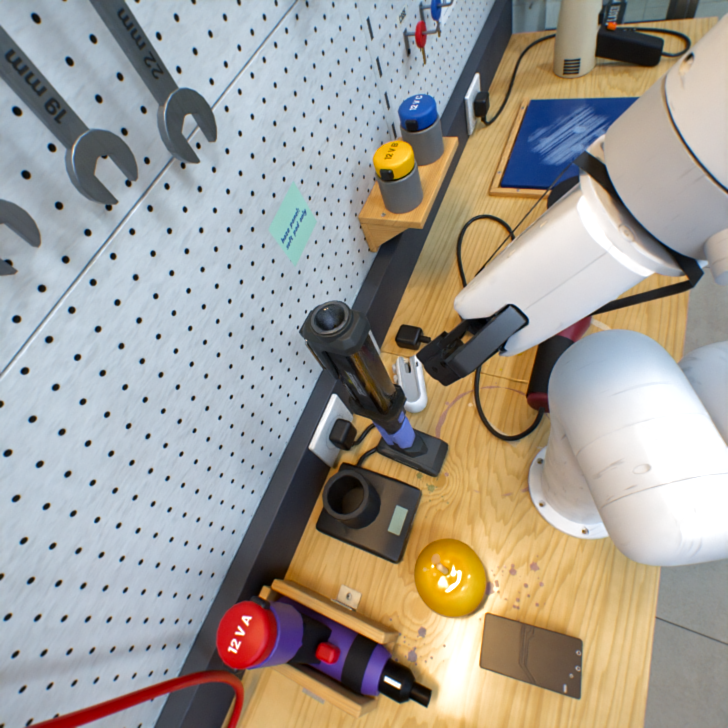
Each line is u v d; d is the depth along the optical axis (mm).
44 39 277
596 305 210
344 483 607
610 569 534
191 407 448
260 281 504
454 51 898
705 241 175
